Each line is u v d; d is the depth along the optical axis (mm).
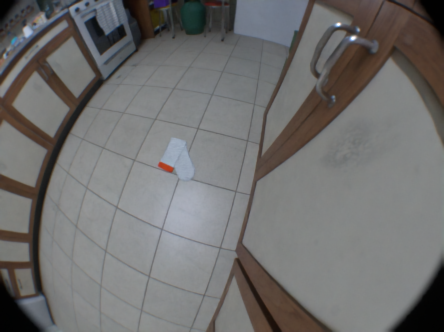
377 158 80
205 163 758
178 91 971
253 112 902
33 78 311
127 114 889
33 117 413
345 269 68
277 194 329
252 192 580
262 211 397
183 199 680
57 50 406
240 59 1167
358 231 78
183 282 501
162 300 439
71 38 465
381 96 74
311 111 236
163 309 410
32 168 451
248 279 290
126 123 857
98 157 753
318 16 189
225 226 632
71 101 745
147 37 1431
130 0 858
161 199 675
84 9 384
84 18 445
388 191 58
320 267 102
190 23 1242
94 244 529
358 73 103
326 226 128
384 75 64
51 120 591
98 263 480
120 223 606
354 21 79
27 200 372
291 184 271
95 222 587
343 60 130
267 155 507
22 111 301
